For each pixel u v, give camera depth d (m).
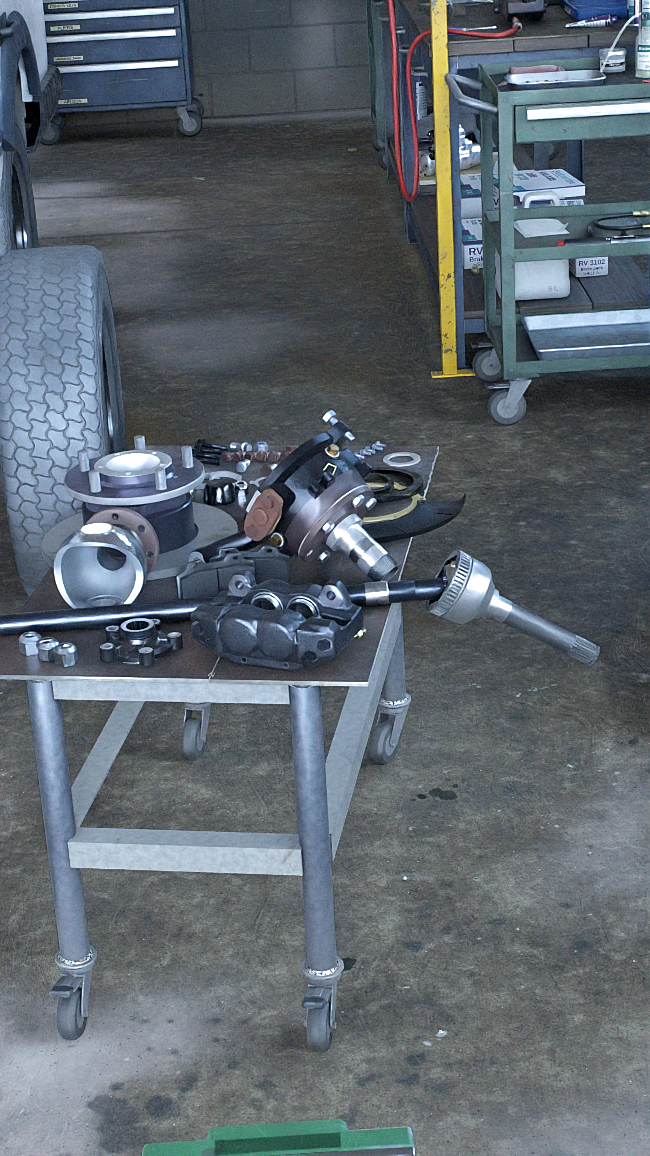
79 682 2.629
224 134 9.090
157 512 2.961
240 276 6.704
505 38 5.248
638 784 3.393
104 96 8.949
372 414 5.288
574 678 3.779
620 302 5.583
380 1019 2.817
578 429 5.089
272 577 2.834
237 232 7.295
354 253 6.911
